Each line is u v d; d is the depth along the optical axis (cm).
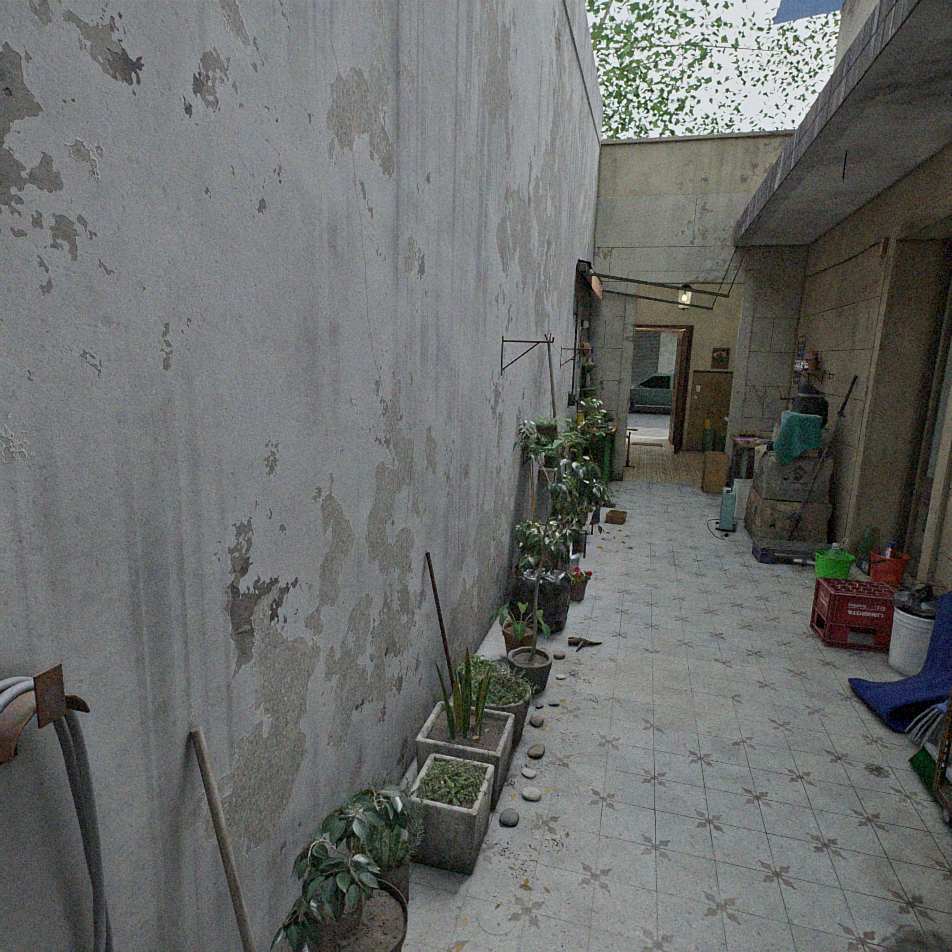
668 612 445.5
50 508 95.3
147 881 122.1
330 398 176.5
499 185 340.9
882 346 523.8
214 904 143.6
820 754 289.7
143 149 107.0
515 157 372.1
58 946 103.7
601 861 223.9
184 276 118.3
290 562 162.8
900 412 529.0
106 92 99.4
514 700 280.1
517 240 395.6
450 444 291.2
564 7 491.7
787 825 244.7
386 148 199.4
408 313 228.1
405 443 235.4
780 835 239.4
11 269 86.9
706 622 430.7
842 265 657.0
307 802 182.9
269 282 144.4
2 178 84.9
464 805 216.2
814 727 310.9
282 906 173.9
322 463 175.0
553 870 219.3
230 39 125.9
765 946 194.3
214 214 125.0
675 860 225.6
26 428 90.7
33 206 89.3
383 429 214.4
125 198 104.2
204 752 130.4
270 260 144.1
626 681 348.3
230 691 142.5
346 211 177.2
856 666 375.4
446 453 286.3
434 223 247.1
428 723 259.2
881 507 545.4
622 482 910.5
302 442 163.8
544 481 594.2
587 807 250.2
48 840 100.0
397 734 252.7
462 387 302.9
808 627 428.4
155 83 108.5
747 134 800.8
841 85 373.8
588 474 279.9
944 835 243.1
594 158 788.6
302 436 163.6
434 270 251.4
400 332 222.2
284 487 157.2
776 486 605.0
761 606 462.4
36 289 90.5
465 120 274.8
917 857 231.7
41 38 88.8
